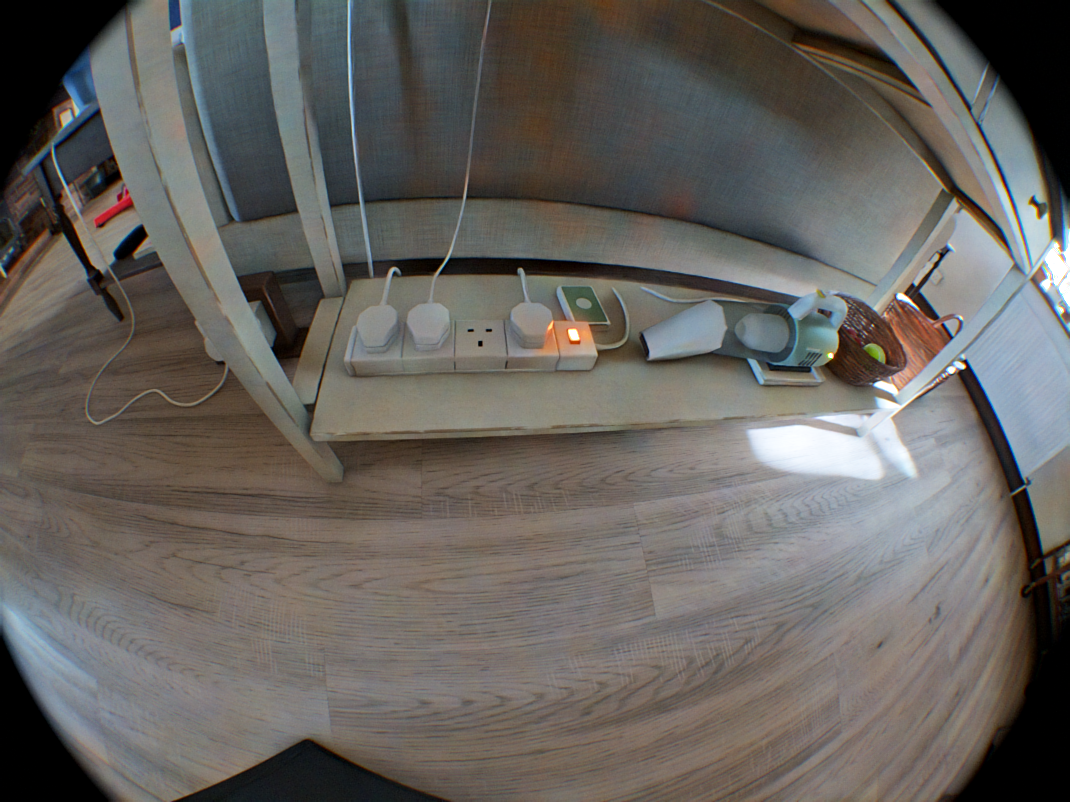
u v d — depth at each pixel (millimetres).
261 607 378
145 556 351
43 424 366
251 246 485
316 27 219
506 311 515
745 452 637
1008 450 807
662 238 614
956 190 290
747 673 409
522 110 393
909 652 395
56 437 372
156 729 192
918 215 472
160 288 687
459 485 535
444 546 482
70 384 456
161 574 348
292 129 271
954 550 548
